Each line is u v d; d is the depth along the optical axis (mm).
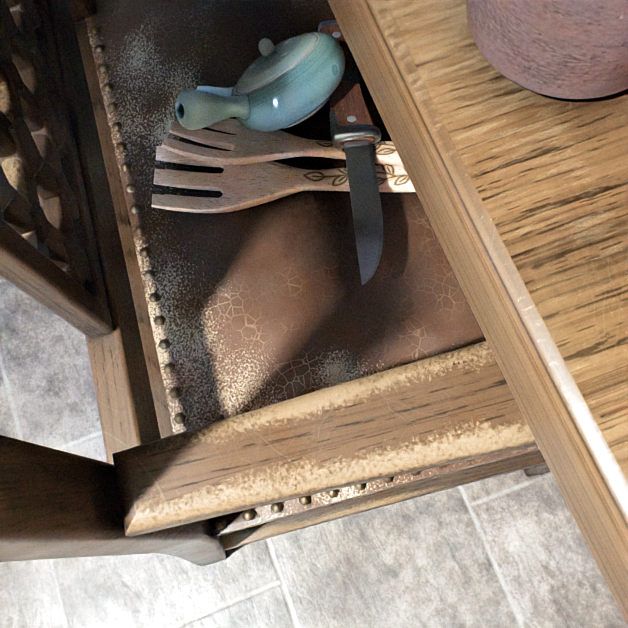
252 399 553
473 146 283
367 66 325
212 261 589
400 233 602
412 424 338
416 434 337
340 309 579
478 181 278
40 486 272
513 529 961
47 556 318
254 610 926
